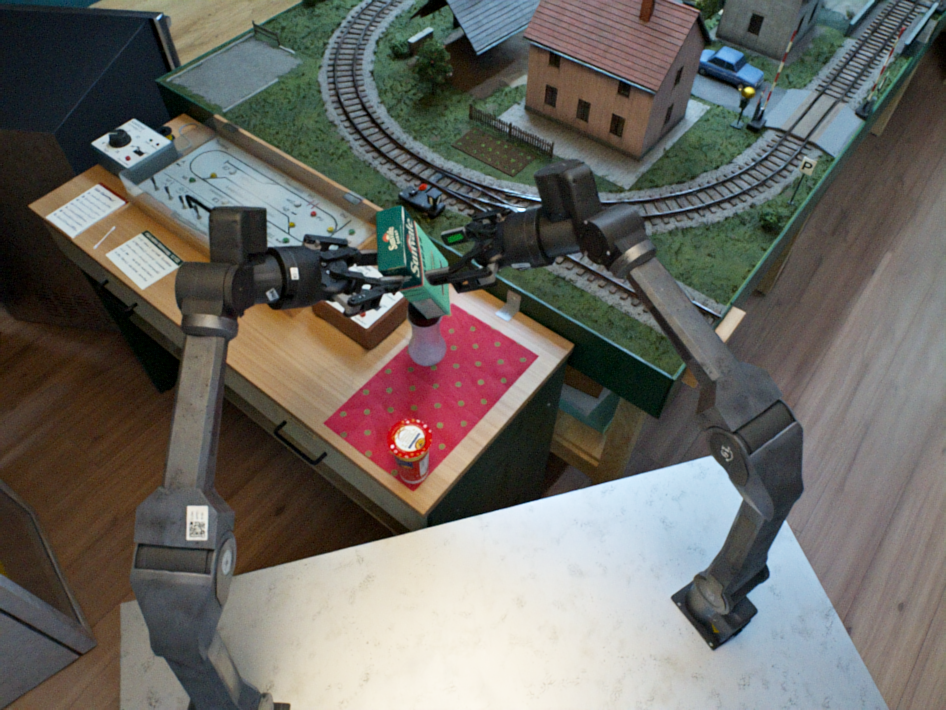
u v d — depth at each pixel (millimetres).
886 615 1820
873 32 1918
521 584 1061
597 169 1566
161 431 2141
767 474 734
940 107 3172
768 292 2453
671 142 1626
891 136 3036
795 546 1096
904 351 2335
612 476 1656
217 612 674
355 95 1719
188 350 689
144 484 2036
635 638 1014
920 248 2626
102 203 1563
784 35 1787
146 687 970
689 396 2226
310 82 1765
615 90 1499
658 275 775
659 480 1164
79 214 1541
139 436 2130
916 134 3047
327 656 997
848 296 2479
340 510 1993
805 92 1734
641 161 1584
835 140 1628
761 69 1814
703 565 1078
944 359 2316
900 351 2335
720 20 1873
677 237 1441
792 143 1625
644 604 1043
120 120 1930
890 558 1911
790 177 1553
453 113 1688
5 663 1554
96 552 1913
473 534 1107
